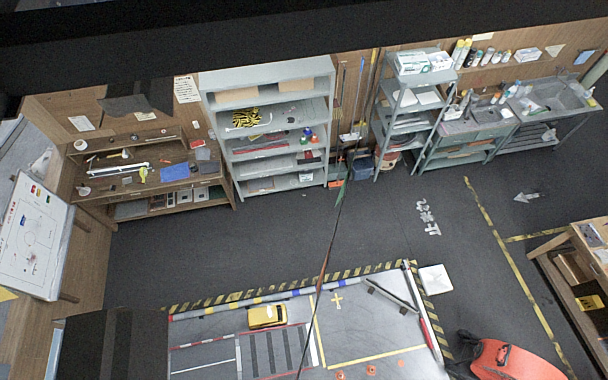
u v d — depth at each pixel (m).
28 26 0.410
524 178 4.153
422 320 3.205
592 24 3.282
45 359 2.514
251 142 3.401
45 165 3.694
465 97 3.507
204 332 3.235
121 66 0.440
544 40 3.337
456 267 3.557
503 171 4.212
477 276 3.503
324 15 0.435
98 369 0.519
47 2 0.570
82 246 3.213
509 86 3.796
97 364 0.523
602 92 4.954
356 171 3.903
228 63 0.468
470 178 4.160
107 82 0.456
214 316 3.313
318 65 2.614
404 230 3.791
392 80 3.324
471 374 3.026
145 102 0.877
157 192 3.310
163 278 3.522
